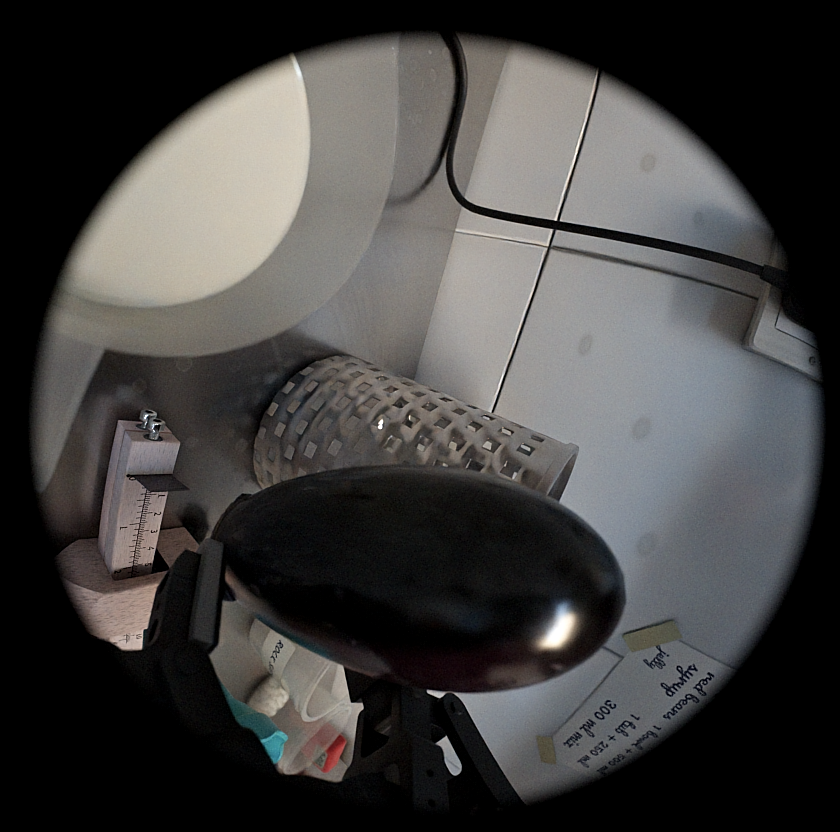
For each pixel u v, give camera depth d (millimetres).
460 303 315
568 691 302
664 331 232
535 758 329
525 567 66
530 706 325
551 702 312
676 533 243
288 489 101
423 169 239
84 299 62
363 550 74
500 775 95
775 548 205
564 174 252
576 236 255
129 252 68
